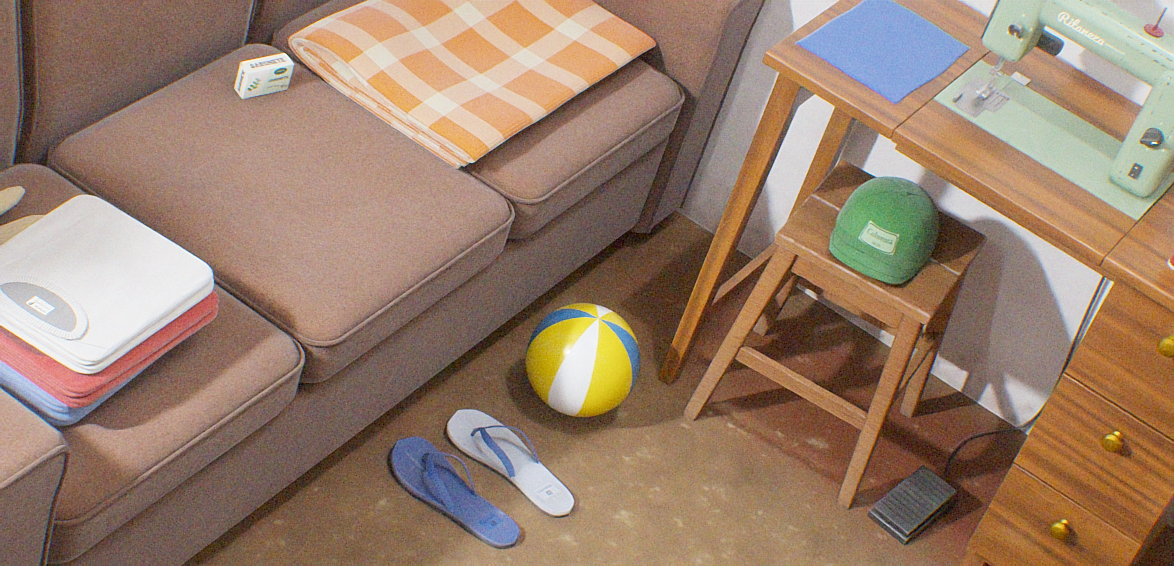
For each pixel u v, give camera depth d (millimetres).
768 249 4352
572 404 4022
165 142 3703
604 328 4012
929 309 3888
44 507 2954
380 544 3764
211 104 3807
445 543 3805
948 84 3853
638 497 4011
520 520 3891
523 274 4069
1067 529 3852
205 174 3680
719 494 4072
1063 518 3877
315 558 3703
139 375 3294
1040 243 4231
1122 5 3937
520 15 4192
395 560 3746
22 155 3650
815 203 4032
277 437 3537
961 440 4365
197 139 3736
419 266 3644
